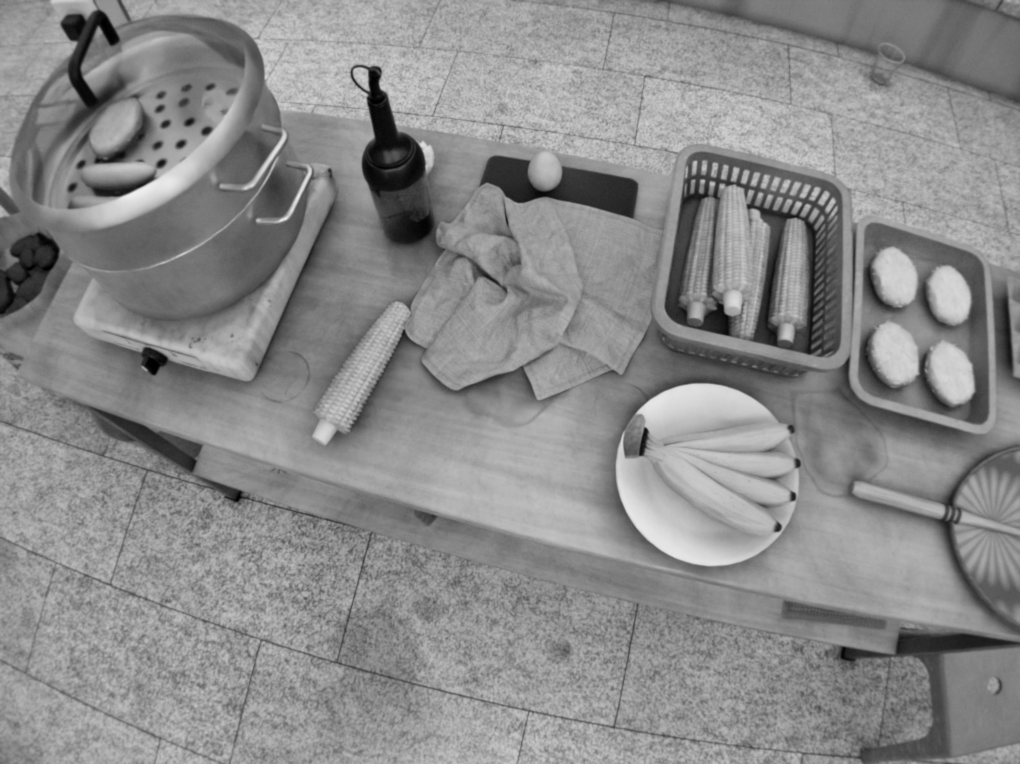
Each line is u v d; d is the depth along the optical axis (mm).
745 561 701
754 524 661
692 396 758
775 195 843
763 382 782
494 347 807
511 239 835
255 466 1298
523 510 735
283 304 818
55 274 1268
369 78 643
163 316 741
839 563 693
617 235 863
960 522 687
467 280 826
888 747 1151
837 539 704
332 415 739
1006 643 787
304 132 967
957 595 667
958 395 736
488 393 791
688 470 693
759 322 809
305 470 763
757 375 786
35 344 847
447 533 1234
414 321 823
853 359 756
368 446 771
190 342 758
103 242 598
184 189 578
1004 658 1028
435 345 807
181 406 800
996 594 651
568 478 747
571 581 1190
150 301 708
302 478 1285
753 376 785
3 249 1403
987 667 1025
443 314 827
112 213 563
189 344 757
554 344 788
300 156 948
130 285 675
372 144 742
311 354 820
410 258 869
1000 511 692
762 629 1137
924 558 687
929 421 751
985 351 758
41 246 1342
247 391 804
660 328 727
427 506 742
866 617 1127
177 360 788
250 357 766
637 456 672
